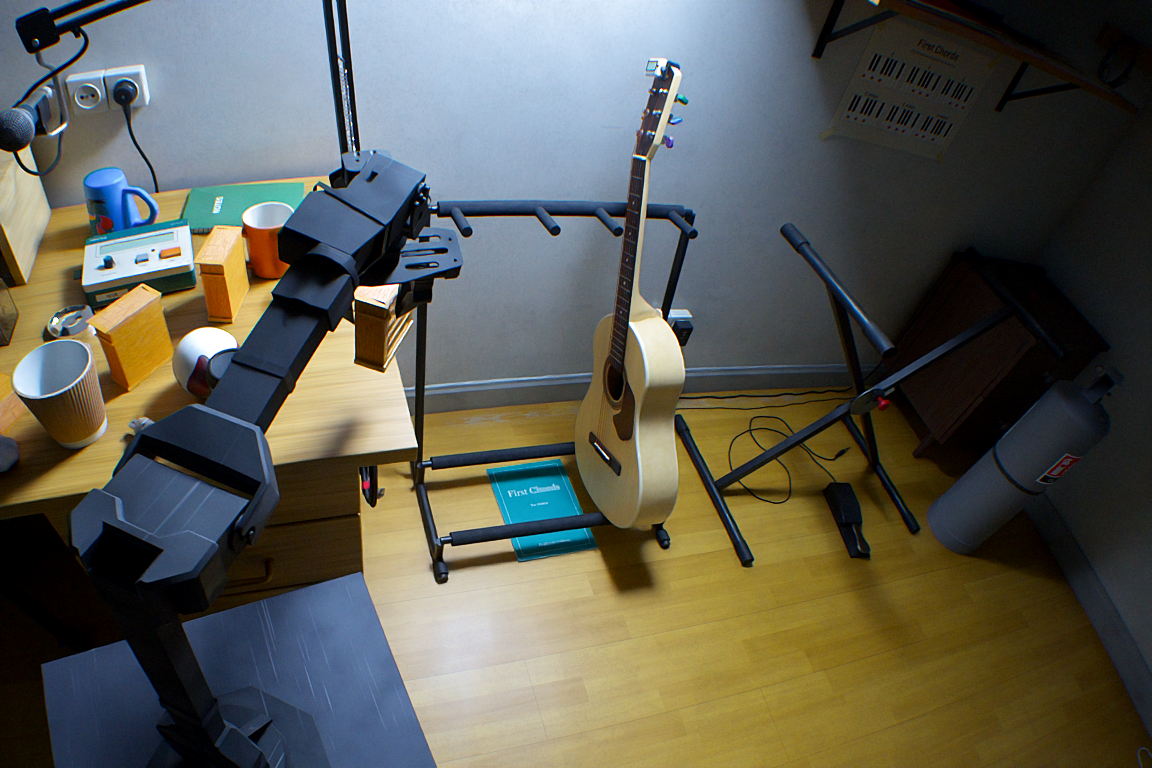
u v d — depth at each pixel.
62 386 0.767
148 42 0.875
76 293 0.926
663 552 1.703
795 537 1.787
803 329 1.895
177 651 0.423
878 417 2.122
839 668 1.584
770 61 1.126
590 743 1.419
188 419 0.404
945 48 1.112
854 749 1.471
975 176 1.449
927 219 1.570
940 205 1.529
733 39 1.077
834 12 1.032
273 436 0.816
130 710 0.735
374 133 1.134
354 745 0.751
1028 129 1.319
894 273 1.743
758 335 1.881
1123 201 1.420
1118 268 1.499
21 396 0.671
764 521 1.802
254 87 0.998
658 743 1.434
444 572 1.565
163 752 0.707
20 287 0.925
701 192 1.401
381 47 0.992
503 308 1.600
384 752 0.752
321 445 0.817
